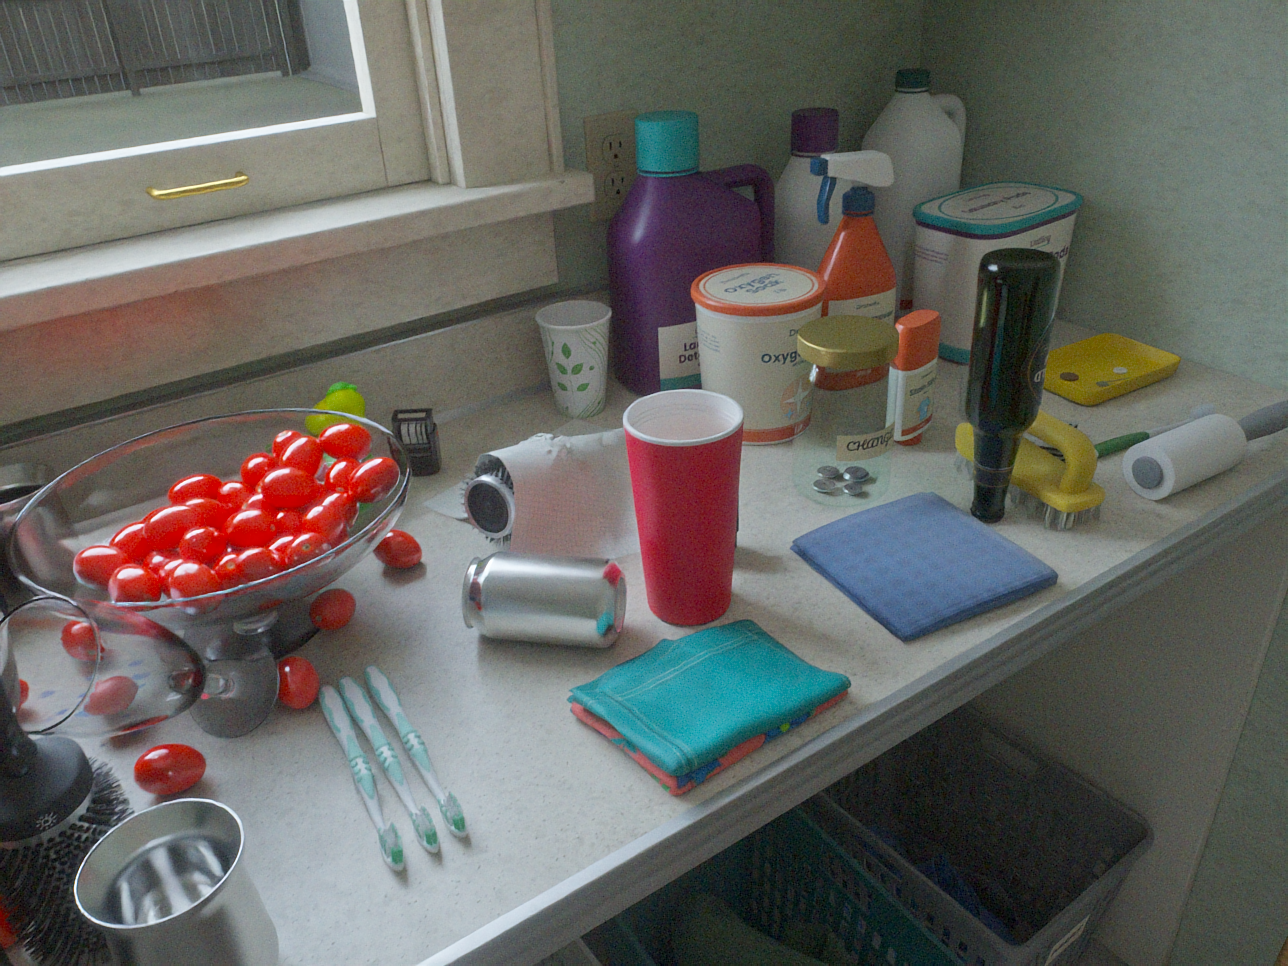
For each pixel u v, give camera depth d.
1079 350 1.182
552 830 0.627
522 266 1.117
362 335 1.064
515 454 0.871
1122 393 1.094
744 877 1.583
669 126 1.032
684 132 1.039
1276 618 1.176
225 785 0.673
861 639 0.770
